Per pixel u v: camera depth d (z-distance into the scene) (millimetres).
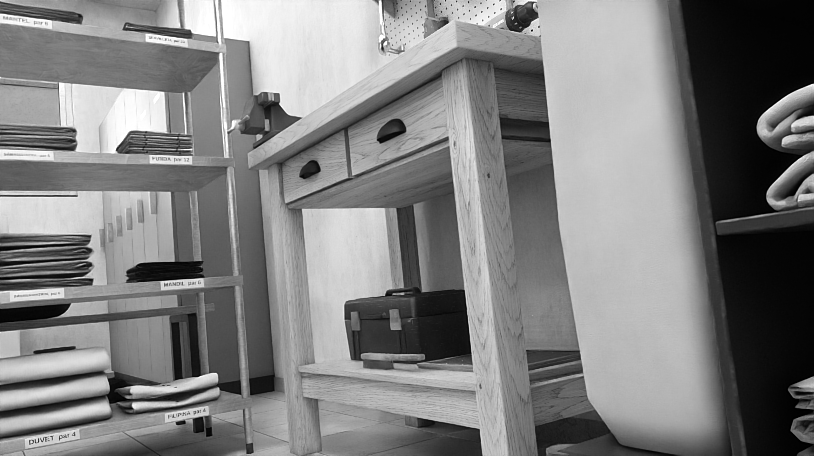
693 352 820
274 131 1764
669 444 875
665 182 839
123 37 1839
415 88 1312
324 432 2082
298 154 1769
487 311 1126
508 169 1568
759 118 779
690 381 824
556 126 994
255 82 3325
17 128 1729
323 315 2758
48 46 1832
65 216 4441
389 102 1390
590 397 963
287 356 1839
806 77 955
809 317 863
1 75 2006
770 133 767
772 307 814
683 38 789
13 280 1662
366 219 2442
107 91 4704
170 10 4621
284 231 1853
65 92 4608
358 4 2449
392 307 1639
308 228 2856
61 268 1724
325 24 2674
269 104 1812
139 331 3681
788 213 697
